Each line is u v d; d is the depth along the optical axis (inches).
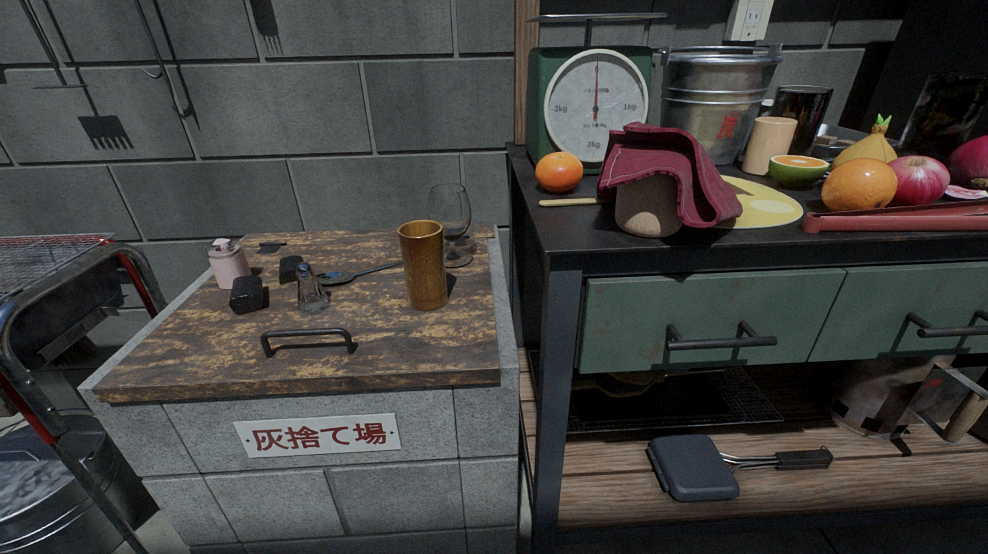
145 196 39.72
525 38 32.90
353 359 24.66
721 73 26.76
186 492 28.23
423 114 37.43
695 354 23.05
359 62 35.31
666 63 28.73
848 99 38.73
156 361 24.84
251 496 28.80
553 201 23.70
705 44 35.84
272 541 31.81
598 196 23.95
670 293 20.95
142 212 40.47
